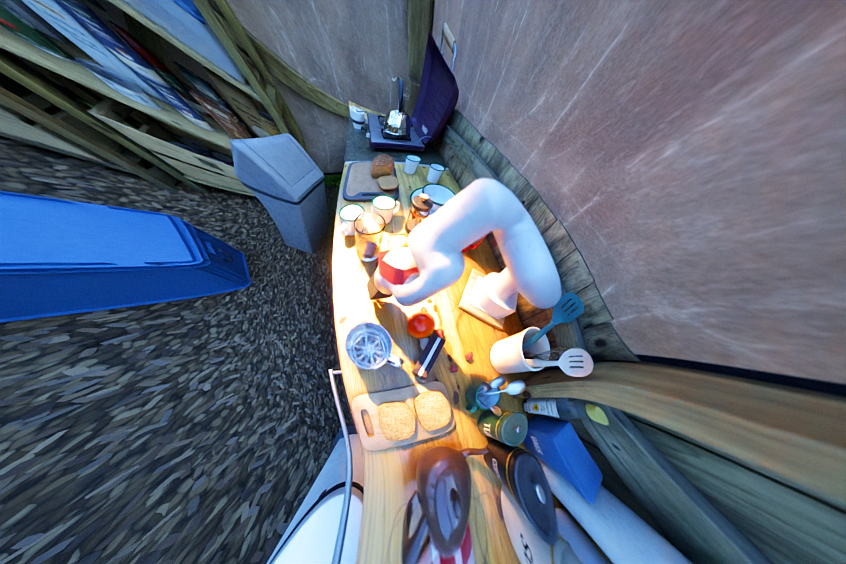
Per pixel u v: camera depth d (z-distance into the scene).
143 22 0.939
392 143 0.914
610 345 0.370
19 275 0.805
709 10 0.330
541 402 0.463
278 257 1.330
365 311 0.535
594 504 0.364
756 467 0.301
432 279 0.309
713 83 0.311
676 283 0.312
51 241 0.823
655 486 0.345
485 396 0.525
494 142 0.695
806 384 0.282
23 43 1.064
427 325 0.499
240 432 0.847
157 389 0.868
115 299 0.938
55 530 0.760
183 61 1.183
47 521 0.765
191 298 1.031
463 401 0.502
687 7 0.343
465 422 0.472
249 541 0.777
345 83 1.206
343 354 0.462
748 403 0.240
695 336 0.309
